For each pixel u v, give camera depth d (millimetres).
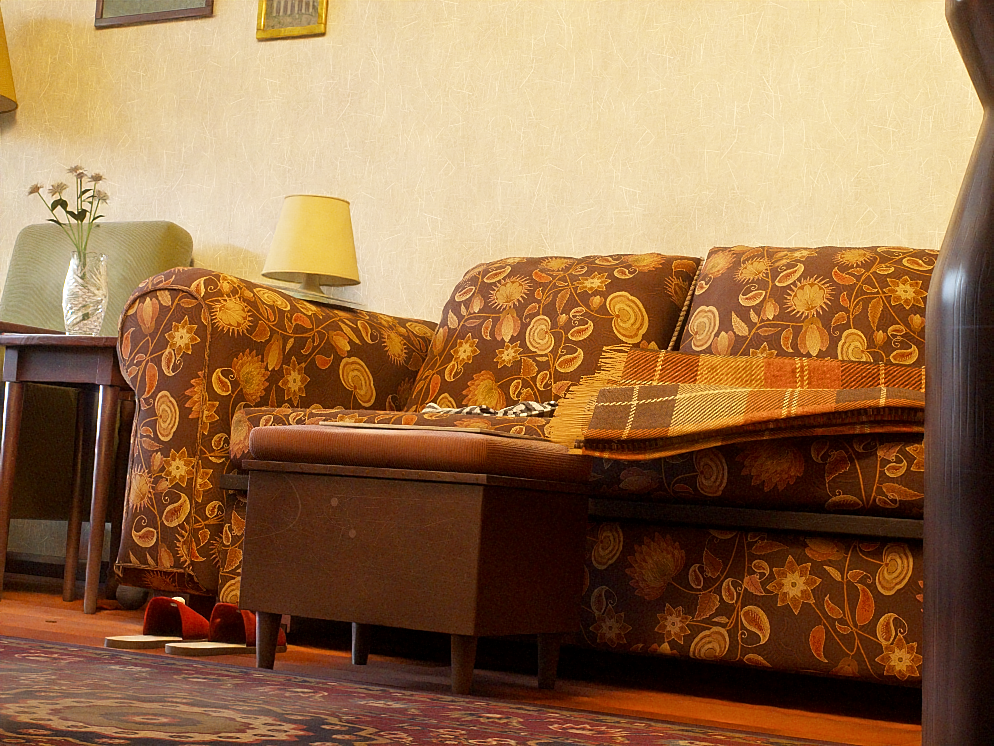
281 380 3374
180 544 3231
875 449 2568
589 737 2078
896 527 2546
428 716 2170
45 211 4938
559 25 4126
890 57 3696
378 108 4374
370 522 2559
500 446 2486
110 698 2120
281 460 2657
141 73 4802
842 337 3200
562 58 4113
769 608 2650
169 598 2980
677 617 2727
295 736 1903
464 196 4214
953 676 222
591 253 4019
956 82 3617
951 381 225
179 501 3241
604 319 3500
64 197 4905
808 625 2614
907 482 2538
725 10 3907
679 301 3570
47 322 4563
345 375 3555
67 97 4940
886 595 2560
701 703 2654
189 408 3255
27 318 4602
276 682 2435
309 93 4492
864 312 3209
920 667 2526
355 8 4444
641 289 3540
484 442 2471
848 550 2598
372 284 4328
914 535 2531
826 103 3760
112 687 2235
